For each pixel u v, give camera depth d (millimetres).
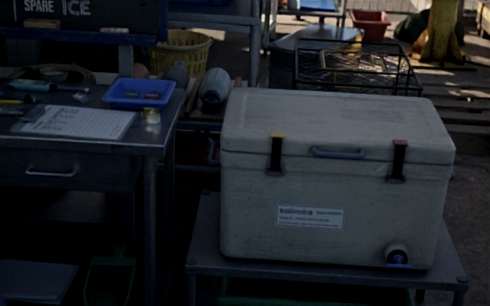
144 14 2494
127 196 2781
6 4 2504
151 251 2262
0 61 5245
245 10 2785
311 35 5391
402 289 2426
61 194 3269
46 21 2470
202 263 2249
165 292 2570
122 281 2607
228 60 5942
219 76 3049
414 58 6159
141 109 2334
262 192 2166
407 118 2301
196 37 5302
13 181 2189
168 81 2488
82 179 2176
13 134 2117
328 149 2100
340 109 2348
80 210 3144
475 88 5168
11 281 2564
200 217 2511
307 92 2473
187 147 3186
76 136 2115
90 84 2546
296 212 2186
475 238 3486
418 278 2227
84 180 2176
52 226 3067
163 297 2541
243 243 2237
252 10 2695
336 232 2207
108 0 2482
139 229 3052
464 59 6192
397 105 2407
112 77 3324
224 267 2235
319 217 2189
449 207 3765
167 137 2153
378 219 2183
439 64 6017
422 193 2142
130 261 2553
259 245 2237
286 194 2165
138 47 5319
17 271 2619
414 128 2226
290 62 5077
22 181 2187
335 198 2162
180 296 2951
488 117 4594
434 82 5194
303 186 2152
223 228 2231
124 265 2531
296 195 2165
